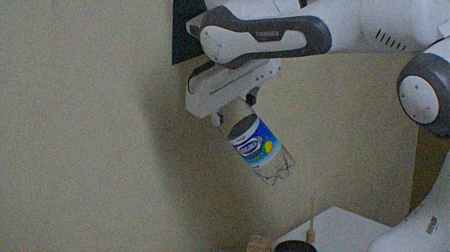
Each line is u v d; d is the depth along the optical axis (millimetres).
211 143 2135
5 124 1691
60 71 1756
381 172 2742
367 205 2730
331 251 2359
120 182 1950
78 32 1764
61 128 1793
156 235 2075
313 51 1584
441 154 2818
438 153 2823
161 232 2085
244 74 1912
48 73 1736
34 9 1674
